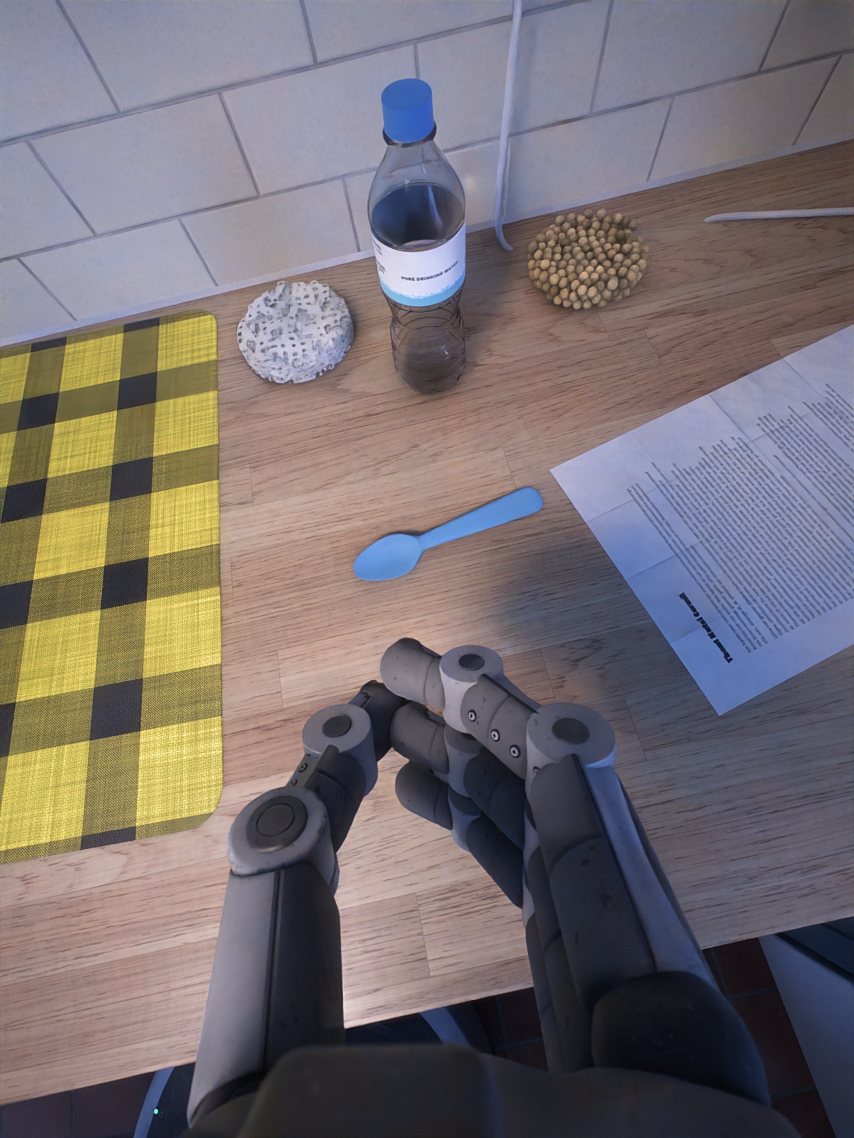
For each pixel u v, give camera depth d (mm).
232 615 370
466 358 437
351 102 382
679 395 402
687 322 428
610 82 406
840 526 349
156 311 498
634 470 381
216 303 494
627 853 101
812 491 361
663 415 396
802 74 431
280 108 376
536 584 356
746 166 491
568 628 342
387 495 395
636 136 448
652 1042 73
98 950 299
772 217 459
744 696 315
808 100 451
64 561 400
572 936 92
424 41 358
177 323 487
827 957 727
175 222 433
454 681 154
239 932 115
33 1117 995
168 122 370
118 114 360
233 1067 93
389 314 466
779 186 476
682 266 452
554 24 365
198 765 332
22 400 470
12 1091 279
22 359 490
